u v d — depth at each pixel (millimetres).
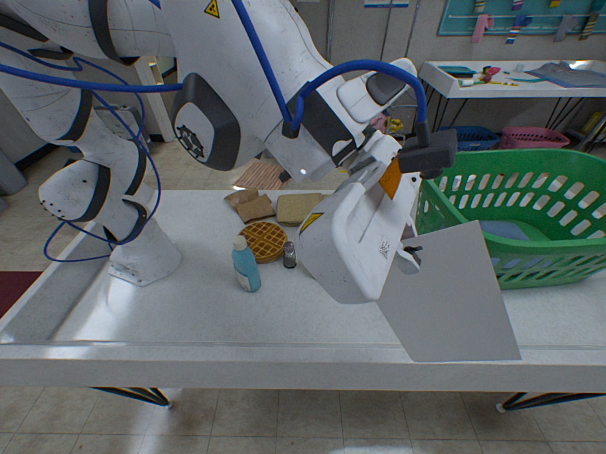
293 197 1023
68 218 530
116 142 565
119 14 277
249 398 1246
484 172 846
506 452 1093
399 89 196
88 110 494
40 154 3036
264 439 1132
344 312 700
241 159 265
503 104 2977
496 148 3122
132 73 2800
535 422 1166
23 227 2166
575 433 1136
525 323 672
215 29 172
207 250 871
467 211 933
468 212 936
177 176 2730
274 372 566
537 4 2345
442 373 557
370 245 198
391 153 270
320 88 183
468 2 2341
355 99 190
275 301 727
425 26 2482
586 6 2350
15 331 611
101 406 1228
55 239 2057
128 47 308
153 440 1134
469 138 3038
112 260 767
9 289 1716
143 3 283
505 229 863
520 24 2382
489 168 839
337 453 1096
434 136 191
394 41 2568
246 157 269
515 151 811
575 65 2618
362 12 2414
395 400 1234
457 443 1116
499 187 884
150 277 767
